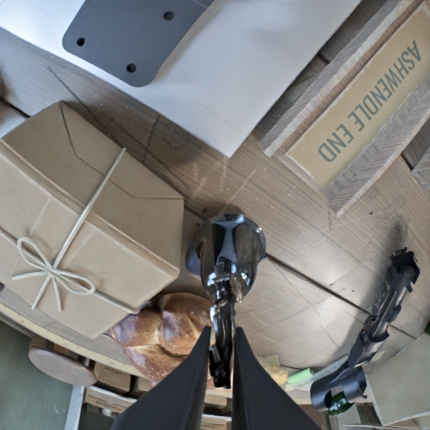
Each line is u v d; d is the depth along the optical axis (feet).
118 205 0.527
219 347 0.380
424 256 0.952
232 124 0.619
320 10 0.464
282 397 0.254
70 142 0.535
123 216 0.517
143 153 0.694
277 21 0.489
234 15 0.484
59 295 0.558
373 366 1.572
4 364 4.702
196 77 0.560
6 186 0.416
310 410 7.951
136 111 0.635
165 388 0.271
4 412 4.068
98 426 5.040
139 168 0.674
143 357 0.868
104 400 5.296
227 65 0.547
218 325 0.412
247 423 0.220
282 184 0.752
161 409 0.235
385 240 0.881
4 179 0.408
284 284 0.965
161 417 0.222
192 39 0.513
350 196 0.702
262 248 0.644
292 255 0.892
